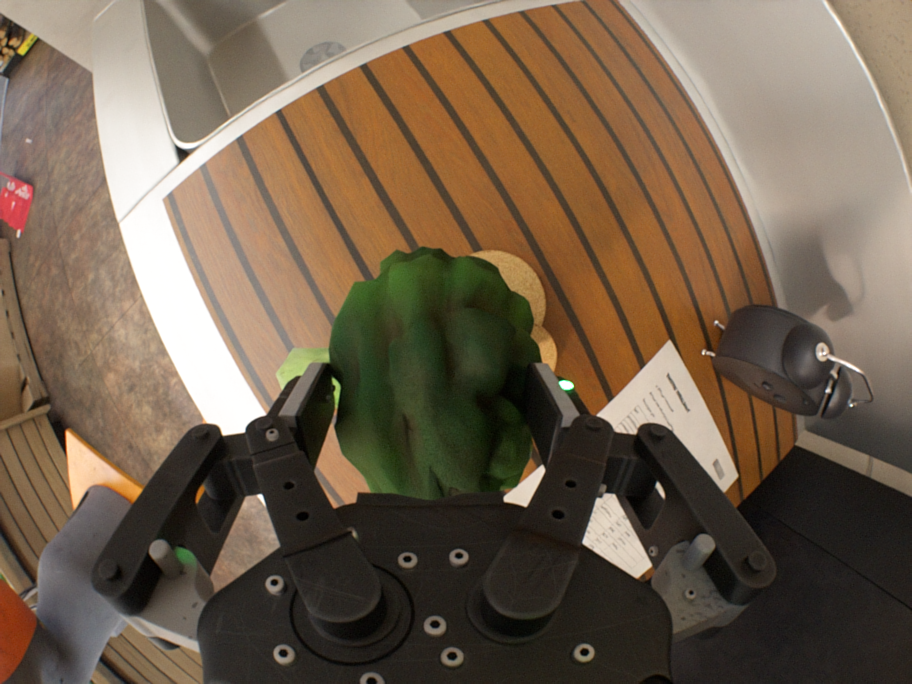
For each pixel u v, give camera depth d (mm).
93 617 213
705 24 199
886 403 190
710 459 318
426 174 256
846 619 133
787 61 151
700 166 279
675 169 277
